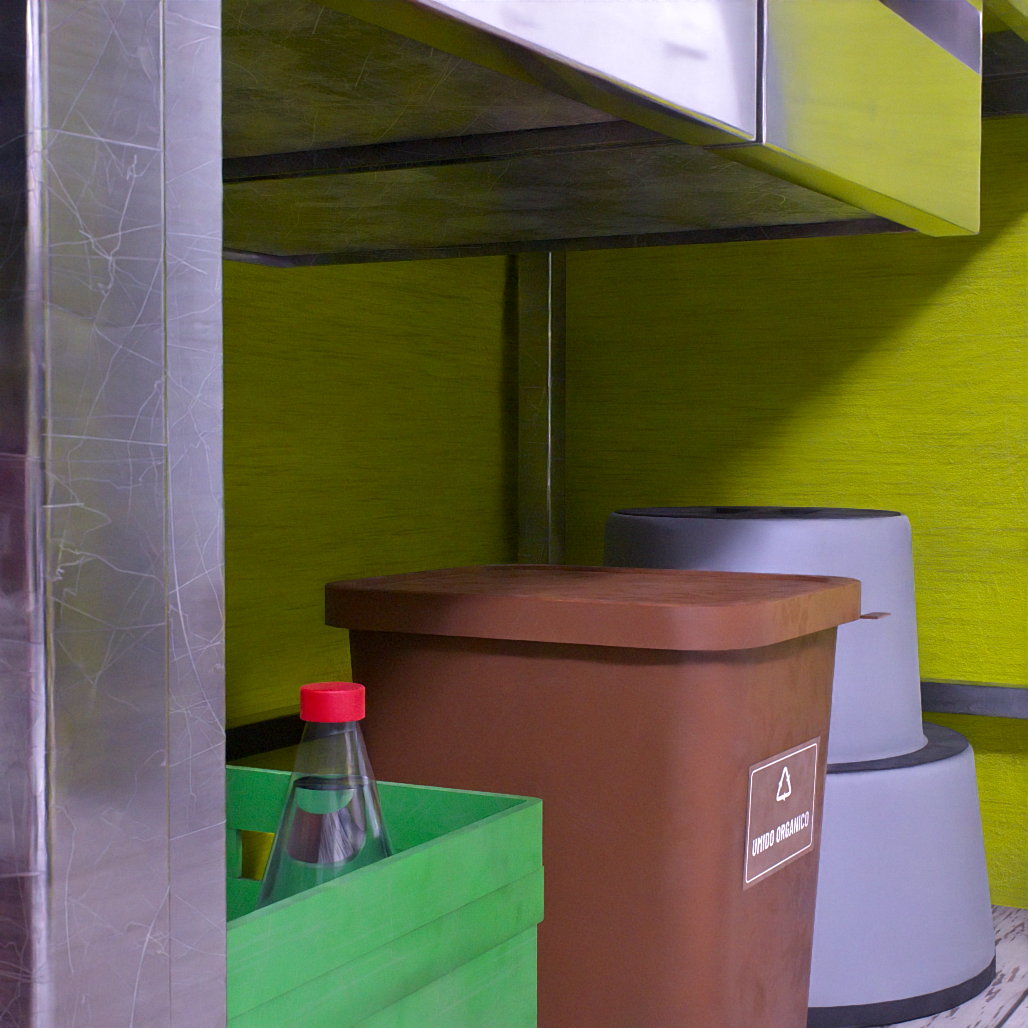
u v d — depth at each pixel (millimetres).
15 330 338
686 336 1887
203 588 463
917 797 1410
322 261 1422
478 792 952
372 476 1695
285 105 790
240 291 1509
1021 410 1717
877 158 972
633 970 1066
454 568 1312
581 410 1951
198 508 461
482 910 872
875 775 1394
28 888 342
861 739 1438
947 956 1416
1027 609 1721
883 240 1778
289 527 1579
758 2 820
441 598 1093
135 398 360
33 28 334
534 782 1088
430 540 1791
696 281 1878
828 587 1145
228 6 611
